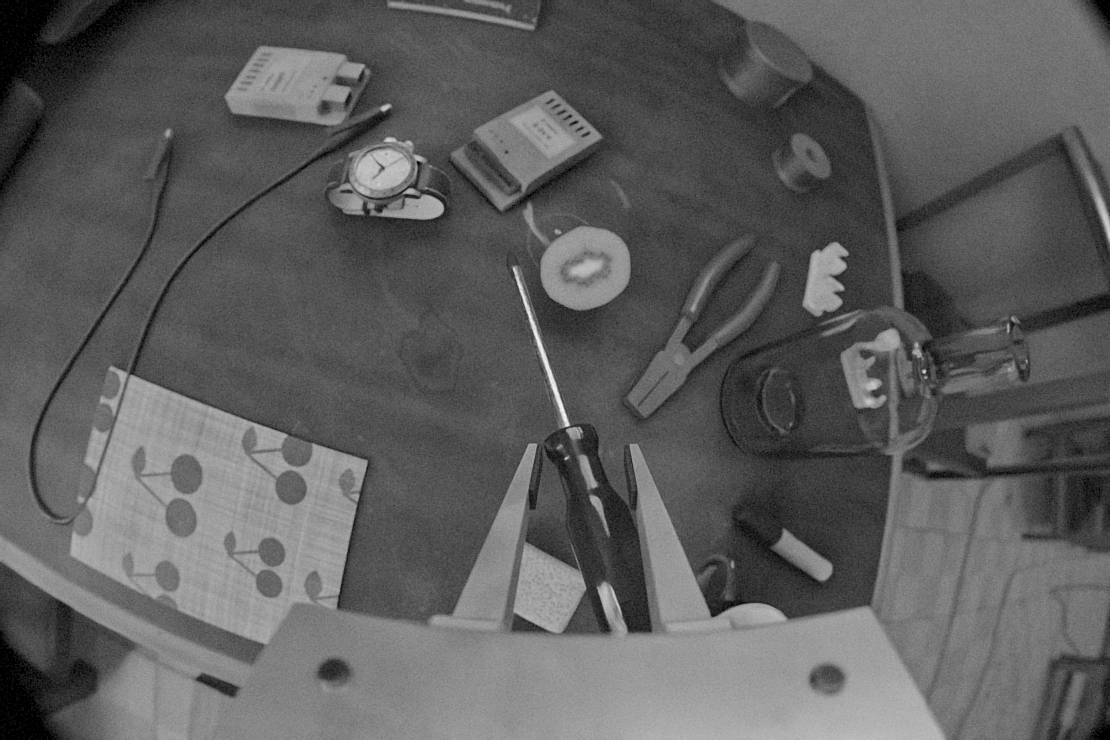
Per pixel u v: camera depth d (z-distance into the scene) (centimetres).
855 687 5.3
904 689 5.0
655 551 11.8
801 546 32.2
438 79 31.7
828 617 6.8
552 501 28.7
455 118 31.5
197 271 23.5
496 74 33.5
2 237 16.8
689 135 38.9
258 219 25.5
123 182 21.9
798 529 34.6
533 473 15.9
